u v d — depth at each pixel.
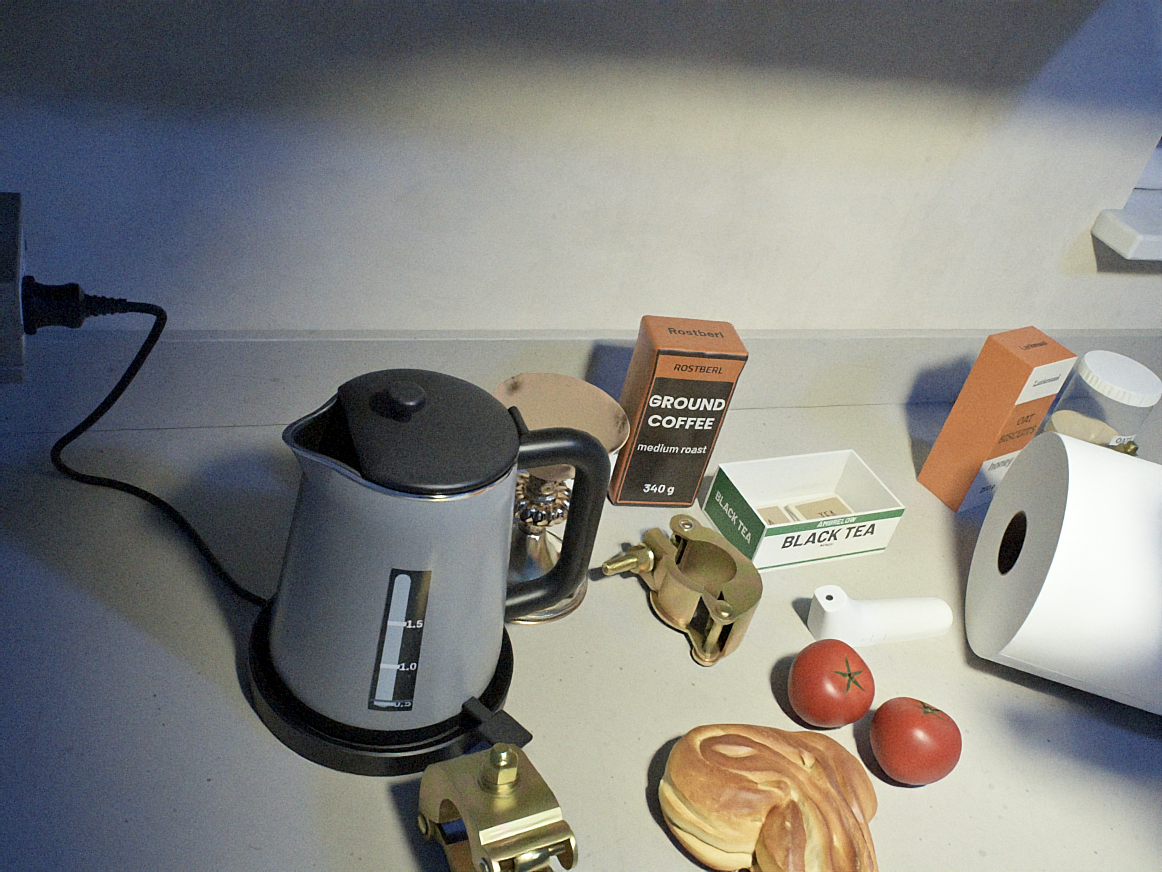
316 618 0.682
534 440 0.702
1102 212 1.198
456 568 0.662
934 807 0.803
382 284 0.953
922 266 1.160
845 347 1.168
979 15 0.993
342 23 0.809
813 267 1.109
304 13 0.796
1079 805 0.835
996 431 1.051
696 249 1.045
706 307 1.093
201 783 0.691
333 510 0.645
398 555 0.644
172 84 0.795
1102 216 1.198
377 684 0.690
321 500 0.650
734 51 0.932
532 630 0.855
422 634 0.677
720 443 1.114
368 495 0.629
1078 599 0.824
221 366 0.928
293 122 0.841
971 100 1.048
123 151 0.811
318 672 0.697
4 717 0.697
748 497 1.032
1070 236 1.208
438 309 0.988
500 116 0.895
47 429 0.908
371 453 0.633
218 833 0.667
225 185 0.853
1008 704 0.905
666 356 0.904
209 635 0.783
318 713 0.712
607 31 0.882
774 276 1.099
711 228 1.036
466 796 0.630
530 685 0.811
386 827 0.695
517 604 0.786
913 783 0.794
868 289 1.154
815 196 1.055
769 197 1.037
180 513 0.872
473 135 0.898
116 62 0.773
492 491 0.652
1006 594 0.895
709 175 0.999
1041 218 1.176
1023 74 1.051
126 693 0.731
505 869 0.609
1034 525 0.881
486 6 0.837
